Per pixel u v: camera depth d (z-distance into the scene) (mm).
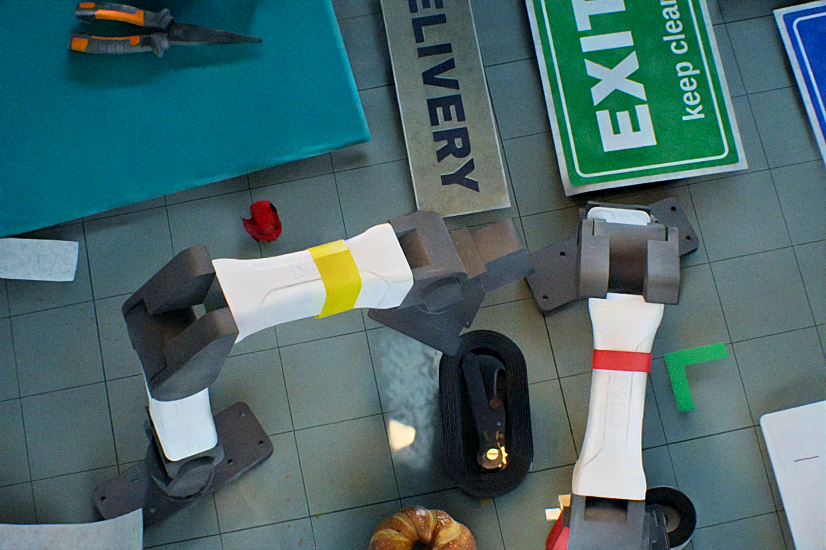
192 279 1576
